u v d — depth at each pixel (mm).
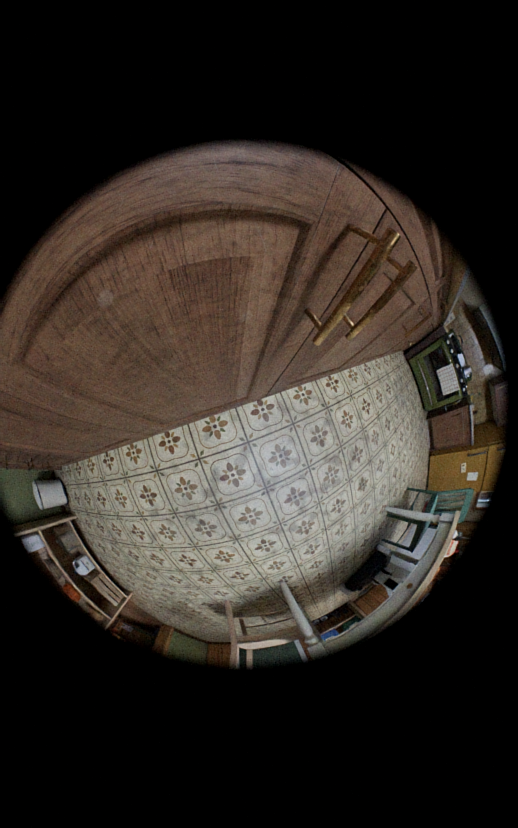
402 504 542
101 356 89
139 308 75
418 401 867
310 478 605
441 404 492
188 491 549
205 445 610
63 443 159
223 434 628
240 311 126
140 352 120
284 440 643
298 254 69
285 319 156
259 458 615
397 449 680
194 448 602
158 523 478
